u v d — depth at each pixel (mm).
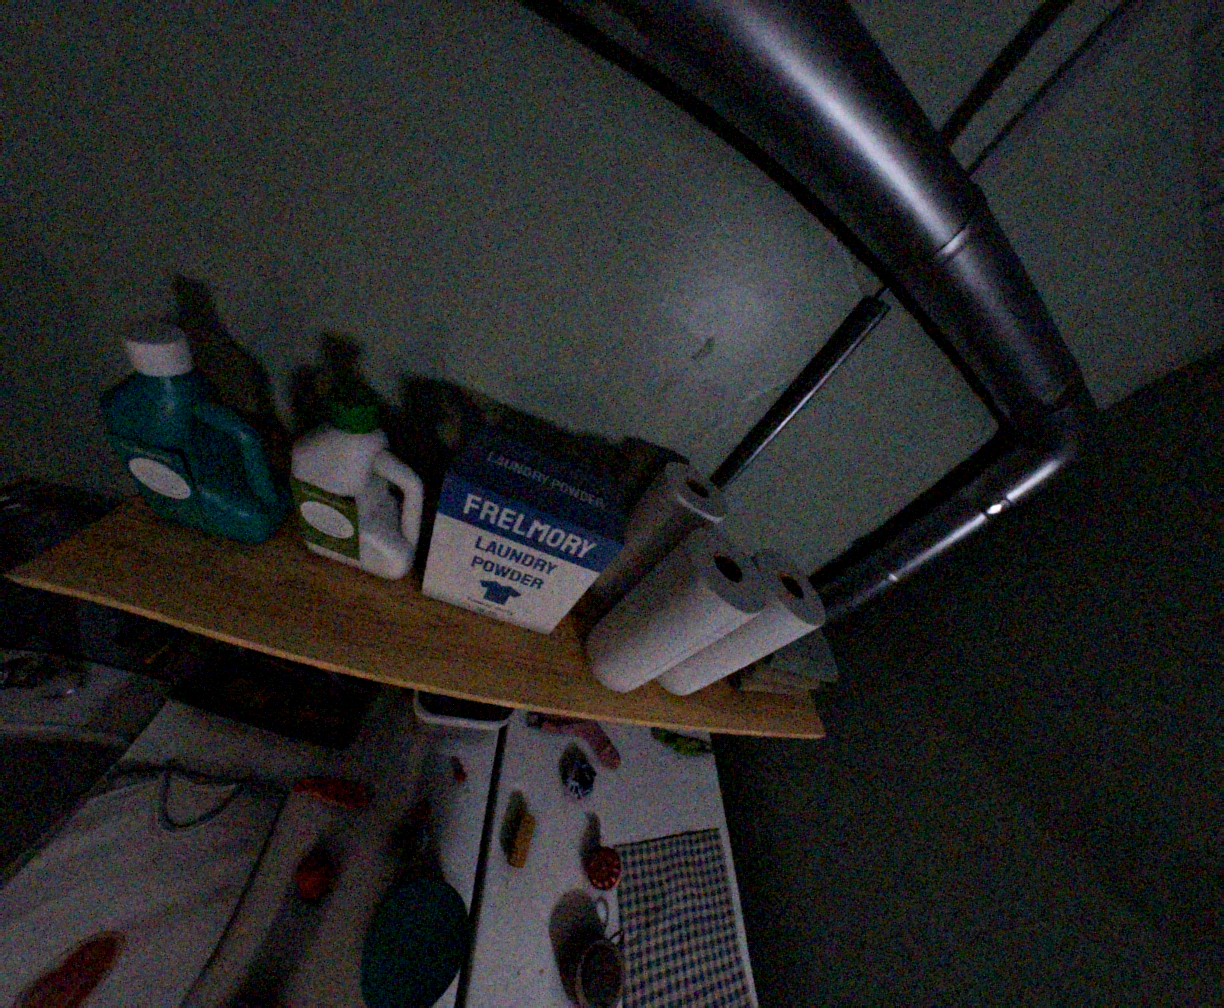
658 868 669
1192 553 368
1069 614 446
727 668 458
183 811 417
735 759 988
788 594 395
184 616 308
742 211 339
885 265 326
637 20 192
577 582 413
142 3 228
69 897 337
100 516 689
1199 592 357
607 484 434
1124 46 236
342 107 271
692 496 461
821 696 826
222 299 391
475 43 245
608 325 432
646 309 417
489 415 526
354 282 390
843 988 513
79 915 333
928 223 252
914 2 219
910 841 527
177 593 317
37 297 372
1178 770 339
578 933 534
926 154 218
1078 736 398
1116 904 347
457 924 424
